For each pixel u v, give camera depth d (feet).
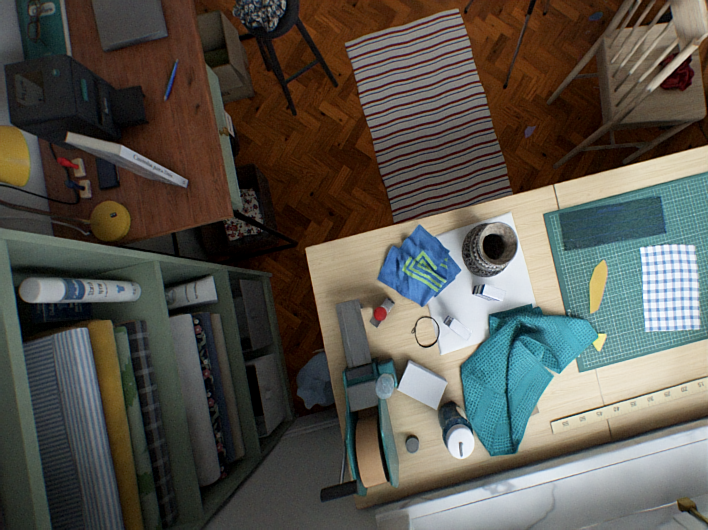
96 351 2.377
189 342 3.346
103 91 2.968
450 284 2.584
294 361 5.467
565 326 2.537
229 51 4.904
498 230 2.164
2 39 3.051
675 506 2.327
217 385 3.698
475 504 2.354
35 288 2.129
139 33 3.080
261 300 5.051
